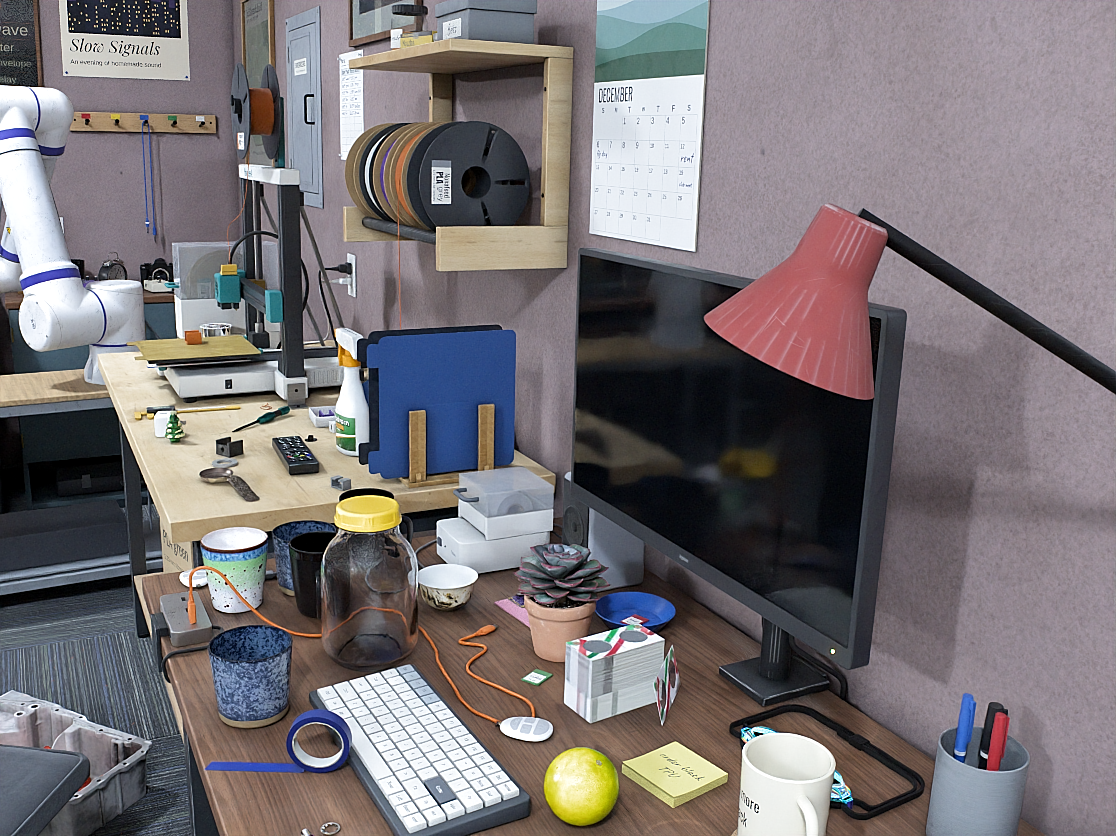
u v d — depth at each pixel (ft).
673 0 4.762
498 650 4.414
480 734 3.776
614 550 4.991
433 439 5.901
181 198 13.788
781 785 2.968
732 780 3.537
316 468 6.025
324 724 3.465
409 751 3.521
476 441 6.026
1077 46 3.005
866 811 3.380
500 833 3.227
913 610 3.786
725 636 4.599
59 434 12.425
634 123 5.147
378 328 9.088
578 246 5.787
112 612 10.185
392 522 4.113
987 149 3.325
